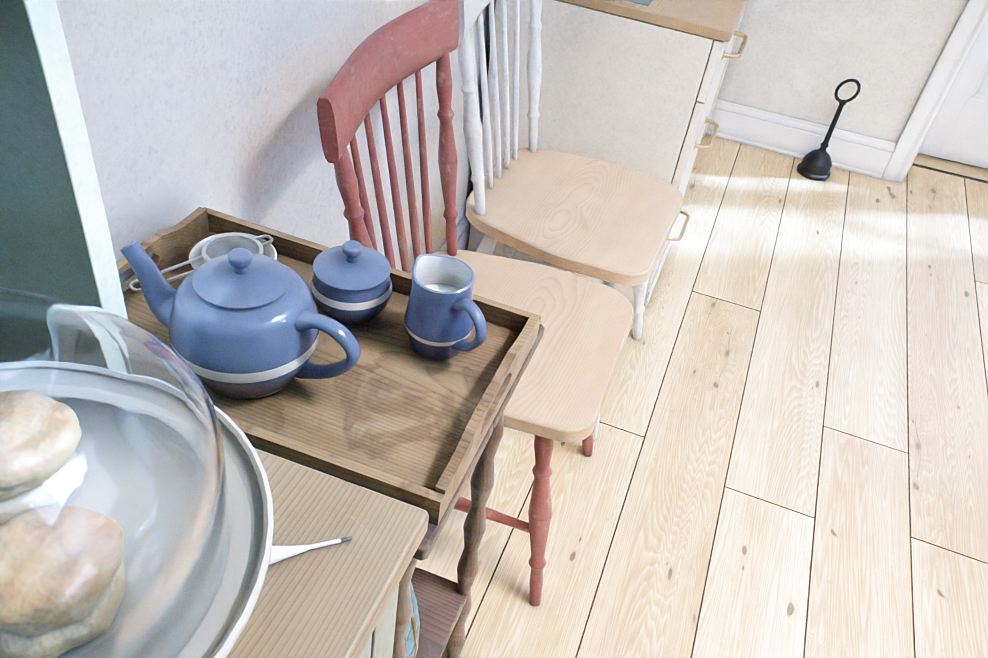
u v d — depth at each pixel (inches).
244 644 21.61
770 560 68.70
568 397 53.92
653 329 89.00
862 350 90.69
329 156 44.25
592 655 60.57
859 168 120.63
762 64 117.46
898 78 113.16
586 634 61.71
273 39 46.35
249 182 48.39
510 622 61.63
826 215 111.01
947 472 78.70
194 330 31.93
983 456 80.88
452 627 52.20
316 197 56.85
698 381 83.74
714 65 73.53
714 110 122.42
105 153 36.93
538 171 75.41
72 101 19.19
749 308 93.97
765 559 68.71
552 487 71.35
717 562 67.87
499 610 62.23
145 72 37.75
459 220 90.73
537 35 72.00
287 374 33.69
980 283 103.09
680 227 104.68
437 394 36.28
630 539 68.42
